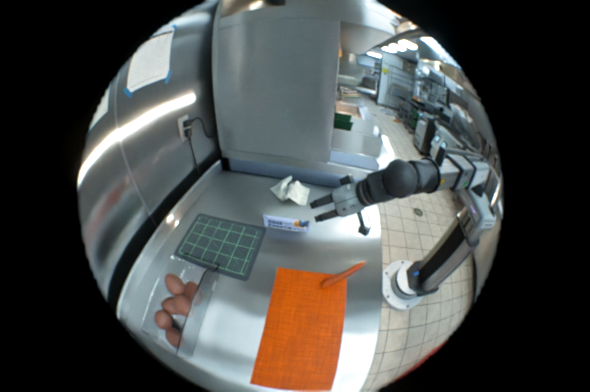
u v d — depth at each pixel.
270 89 0.670
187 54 0.487
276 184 0.866
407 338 0.811
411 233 1.628
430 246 1.477
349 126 0.895
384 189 0.330
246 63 0.606
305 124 0.740
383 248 1.514
